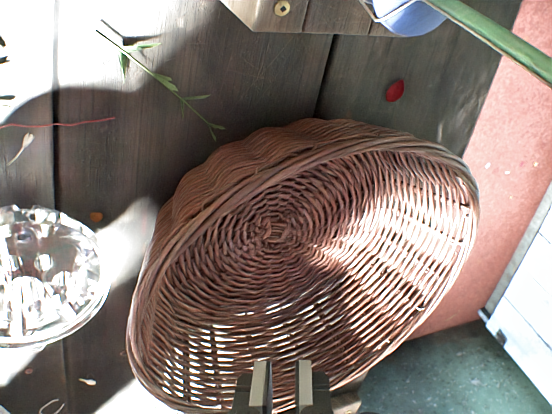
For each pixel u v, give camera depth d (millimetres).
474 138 1653
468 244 430
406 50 395
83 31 296
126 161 357
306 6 271
